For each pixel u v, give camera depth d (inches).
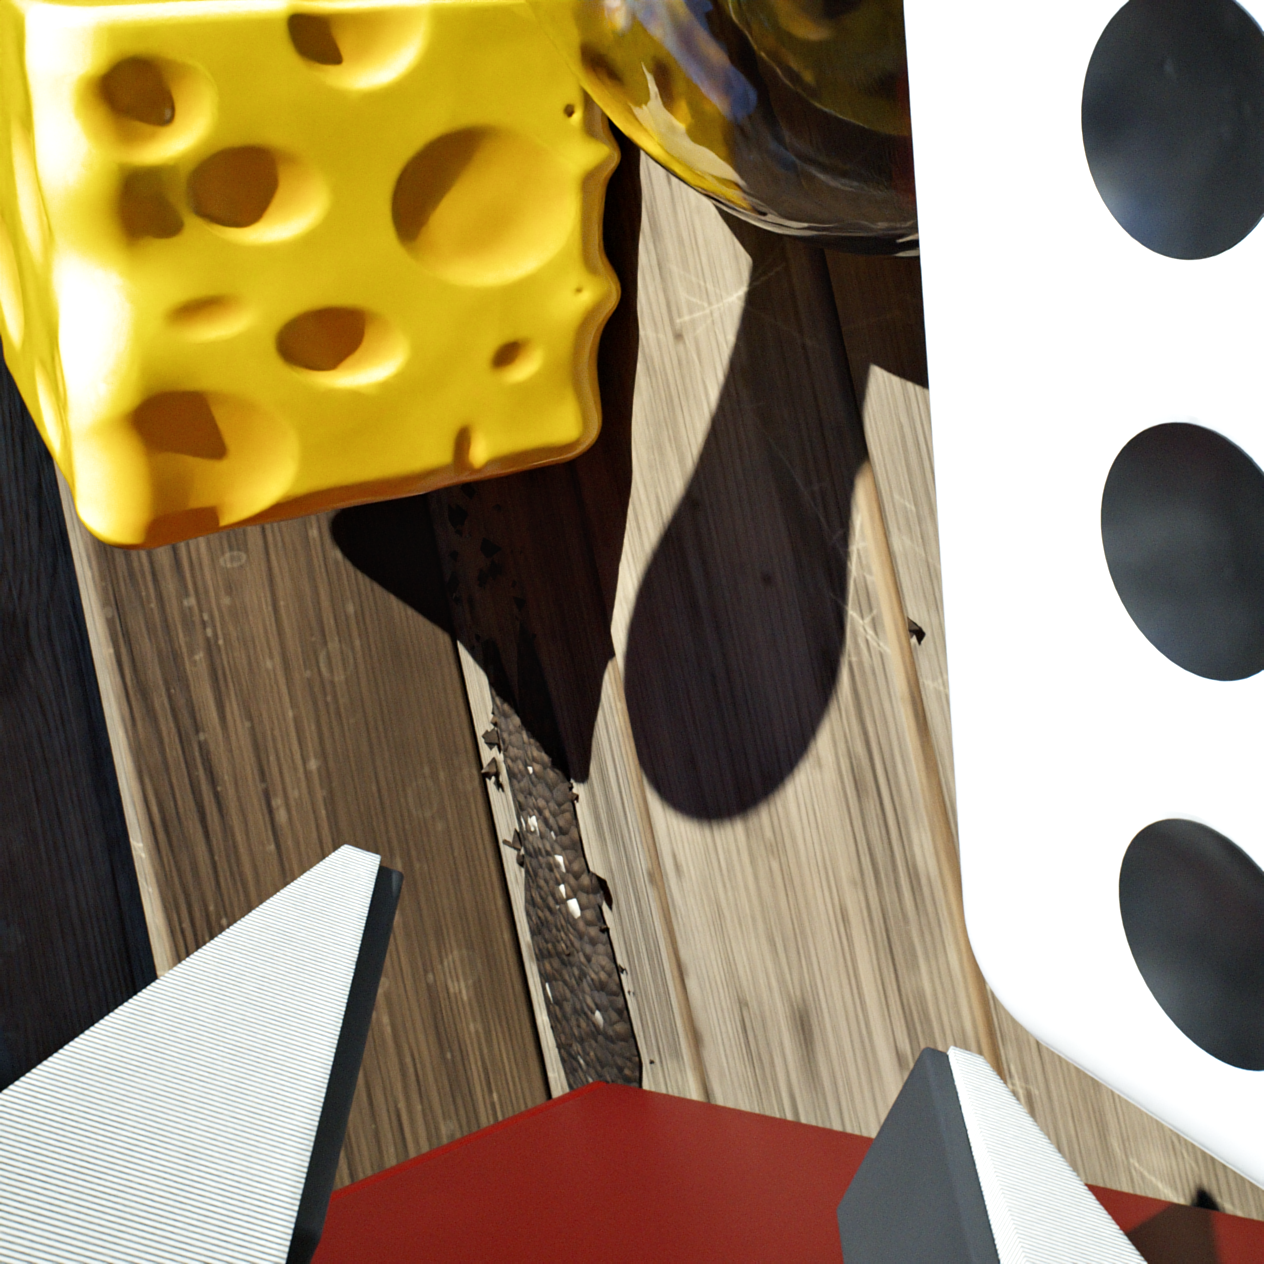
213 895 16.76
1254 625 3.71
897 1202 4.58
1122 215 3.79
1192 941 4.08
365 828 17.54
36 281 12.19
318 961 4.00
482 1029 17.87
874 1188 4.75
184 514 12.09
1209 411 3.65
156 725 16.71
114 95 10.78
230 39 11.04
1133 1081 4.29
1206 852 3.96
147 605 16.82
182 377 11.66
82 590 17.03
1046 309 4.04
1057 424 4.07
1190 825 3.93
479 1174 14.31
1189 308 3.65
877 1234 4.62
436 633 18.17
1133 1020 4.20
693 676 13.76
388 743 17.77
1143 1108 4.42
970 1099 4.58
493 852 18.19
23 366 13.47
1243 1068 3.91
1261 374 3.51
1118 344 3.85
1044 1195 4.28
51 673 17.53
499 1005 17.97
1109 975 4.25
